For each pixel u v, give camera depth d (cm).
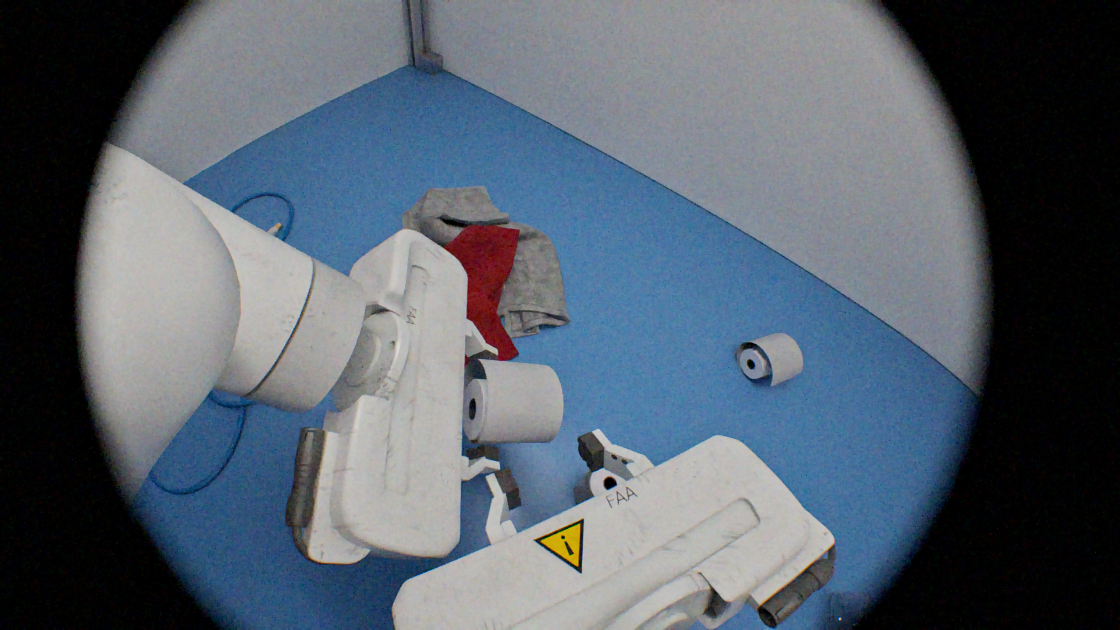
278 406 17.6
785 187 61.6
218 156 66.6
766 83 53.4
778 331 60.4
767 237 69.3
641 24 58.5
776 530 17.0
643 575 16.4
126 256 6.2
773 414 52.7
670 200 73.9
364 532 16.6
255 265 15.1
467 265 54.4
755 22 49.0
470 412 28.2
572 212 69.2
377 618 35.8
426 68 88.2
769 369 52.3
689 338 57.8
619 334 56.9
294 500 15.9
